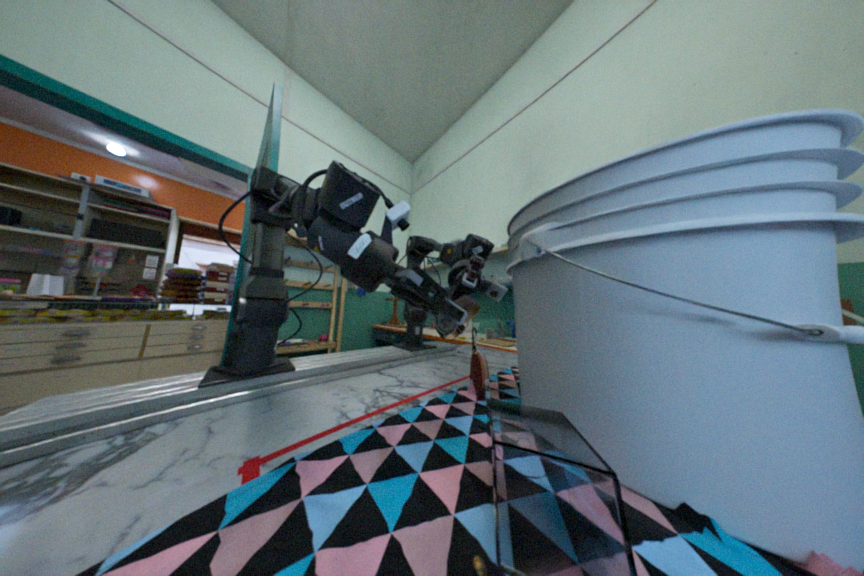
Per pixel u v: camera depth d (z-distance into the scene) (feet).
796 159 0.663
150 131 4.631
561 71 5.096
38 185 10.627
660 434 0.673
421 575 0.460
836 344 0.648
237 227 13.961
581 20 4.956
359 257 0.723
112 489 0.699
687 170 0.681
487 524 0.559
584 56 4.747
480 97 6.903
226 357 1.348
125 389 1.106
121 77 4.547
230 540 0.528
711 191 0.653
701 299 0.656
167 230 12.521
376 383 1.495
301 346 5.328
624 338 0.723
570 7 5.179
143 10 4.853
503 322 5.423
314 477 0.672
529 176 5.324
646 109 3.926
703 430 0.640
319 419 1.009
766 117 0.651
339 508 0.584
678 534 0.610
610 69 4.406
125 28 4.676
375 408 1.125
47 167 10.444
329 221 0.739
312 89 6.873
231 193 13.528
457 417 1.059
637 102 4.027
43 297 6.401
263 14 5.559
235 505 0.604
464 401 1.248
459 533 0.535
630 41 4.263
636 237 0.724
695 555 0.570
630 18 4.295
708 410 0.639
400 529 0.537
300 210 0.735
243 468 0.727
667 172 0.689
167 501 0.639
